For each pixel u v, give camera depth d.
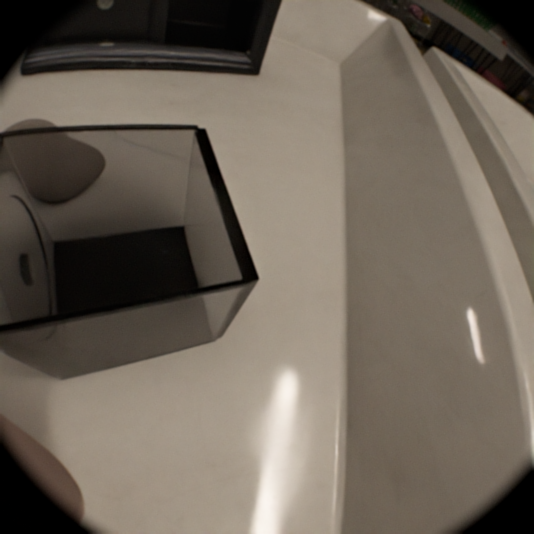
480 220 0.153
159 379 0.135
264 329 0.165
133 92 0.229
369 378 0.155
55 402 0.115
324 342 0.174
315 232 0.216
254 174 0.225
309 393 0.155
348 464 0.139
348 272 0.203
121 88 0.227
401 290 0.167
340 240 0.220
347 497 0.130
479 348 0.124
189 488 0.116
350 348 0.173
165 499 0.111
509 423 0.101
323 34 0.379
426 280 0.159
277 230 0.205
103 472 0.108
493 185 0.226
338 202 0.242
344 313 0.187
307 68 0.358
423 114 0.224
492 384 0.113
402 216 0.192
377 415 0.142
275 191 0.224
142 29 0.231
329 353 0.171
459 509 0.096
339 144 0.288
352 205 0.234
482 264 0.140
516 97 4.615
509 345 0.115
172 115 0.229
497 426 0.104
